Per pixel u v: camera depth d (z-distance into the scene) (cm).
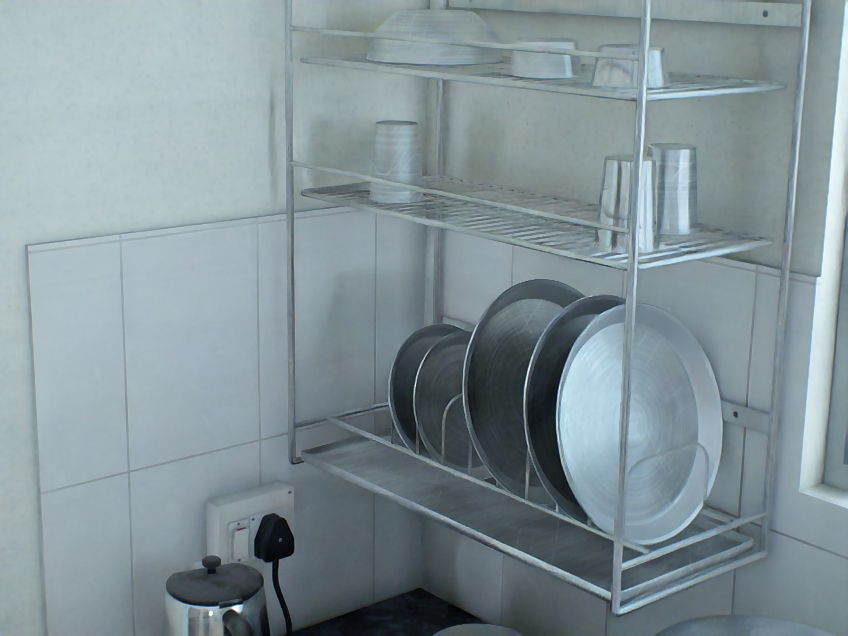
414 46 173.1
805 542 165.3
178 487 189.6
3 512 174.7
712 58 166.1
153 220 180.1
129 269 178.4
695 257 150.7
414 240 207.7
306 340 198.6
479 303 202.2
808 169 158.5
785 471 165.9
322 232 196.6
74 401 177.1
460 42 157.7
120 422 181.9
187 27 177.9
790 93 158.8
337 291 200.4
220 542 191.7
